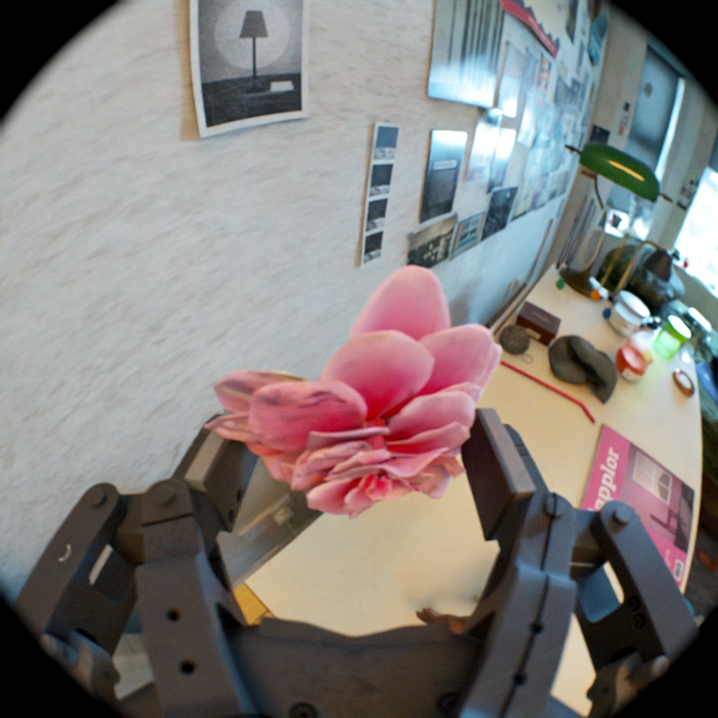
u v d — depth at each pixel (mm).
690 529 289
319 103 215
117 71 89
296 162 242
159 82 116
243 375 59
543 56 394
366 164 303
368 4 159
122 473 263
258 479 511
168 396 275
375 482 80
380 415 84
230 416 66
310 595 285
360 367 67
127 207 157
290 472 85
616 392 513
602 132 1099
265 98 177
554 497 58
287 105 194
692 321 1151
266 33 134
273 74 165
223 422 69
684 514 312
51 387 163
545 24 312
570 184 1350
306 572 303
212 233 224
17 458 146
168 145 152
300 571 303
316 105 214
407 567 314
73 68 64
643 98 896
